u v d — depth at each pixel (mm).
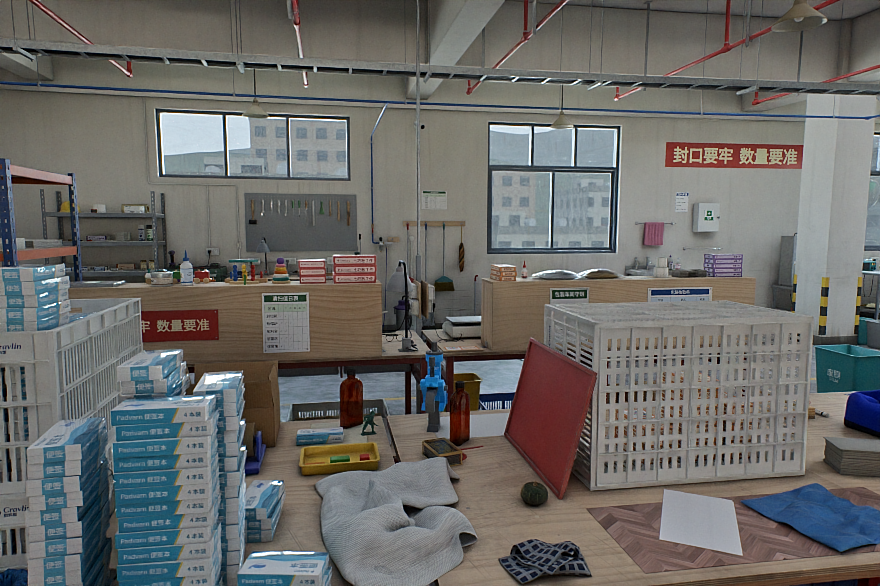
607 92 8681
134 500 1080
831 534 1463
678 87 5995
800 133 9318
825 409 2495
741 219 9288
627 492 1702
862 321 7730
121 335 1721
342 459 1849
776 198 9360
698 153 9038
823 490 1700
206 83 7683
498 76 5539
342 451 1964
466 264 8557
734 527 1504
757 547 1419
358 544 1276
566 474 1647
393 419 2332
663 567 1330
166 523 1099
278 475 1812
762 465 1806
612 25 6762
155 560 1097
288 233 8038
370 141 8066
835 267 7531
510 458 1944
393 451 3511
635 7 6754
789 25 3982
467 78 5598
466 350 3439
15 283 1285
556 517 1554
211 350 3168
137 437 1074
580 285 3516
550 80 5702
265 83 7812
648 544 1424
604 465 1860
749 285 3721
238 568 1239
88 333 1480
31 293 1291
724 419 1767
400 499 1475
